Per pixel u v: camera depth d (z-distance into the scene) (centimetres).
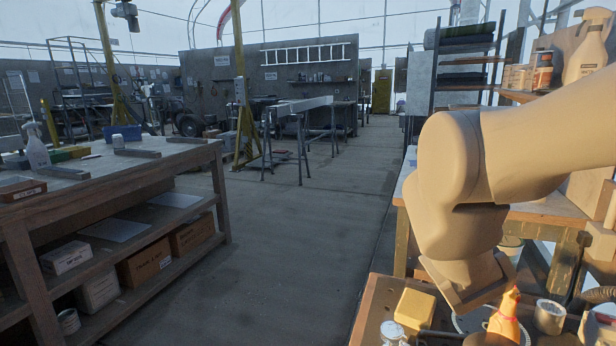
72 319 149.8
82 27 850.1
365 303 62.8
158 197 234.5
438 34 261.4
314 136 726.3
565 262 101.7
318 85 698.6
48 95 753.8
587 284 162.1
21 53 728.4
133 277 180.7
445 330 55.0
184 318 174.5
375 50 1129.5
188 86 849.2
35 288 125.2
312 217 297.0
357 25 1129.3
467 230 21.6
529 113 14.1
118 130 232.3
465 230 21.6
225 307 181.9
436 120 19.8
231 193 370.3
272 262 225.4
